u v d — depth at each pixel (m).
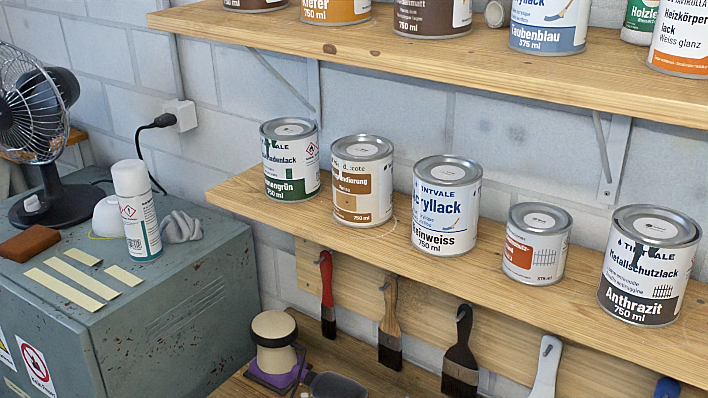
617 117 0.816
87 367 1.086
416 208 0.899
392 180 0.981
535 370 1.046
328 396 1.198
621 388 0.961
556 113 0.868
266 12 0.900
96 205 1.333
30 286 1.163
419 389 1.239
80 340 1.055
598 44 0.710
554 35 0.658
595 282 0.842
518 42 0.683
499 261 0.891
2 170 1.830
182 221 1.283
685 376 0.704
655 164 0.817
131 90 1.442
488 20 0.792
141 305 1.143
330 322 1.270
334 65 1.065
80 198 1.410
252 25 0.827
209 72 1.257
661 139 0.800
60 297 1.131
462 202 0.863
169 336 1.222
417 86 0.984
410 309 1.162
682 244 0.703
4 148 1.344
